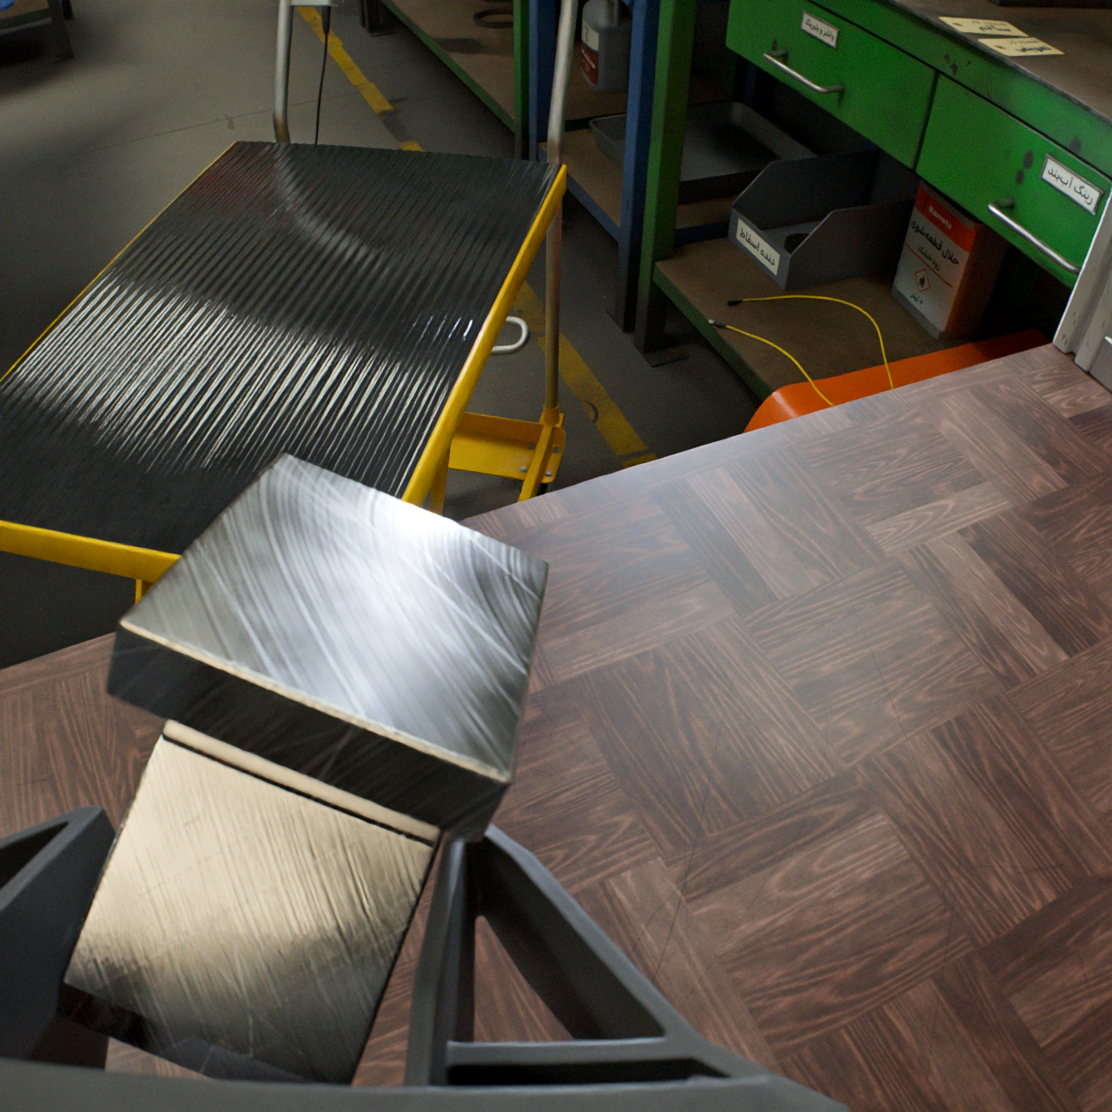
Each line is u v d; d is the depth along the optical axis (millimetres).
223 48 3189
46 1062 98
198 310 935
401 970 395
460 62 2462
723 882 425
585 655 507
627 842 438
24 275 2156
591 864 430
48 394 849
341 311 933
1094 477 609
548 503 580
